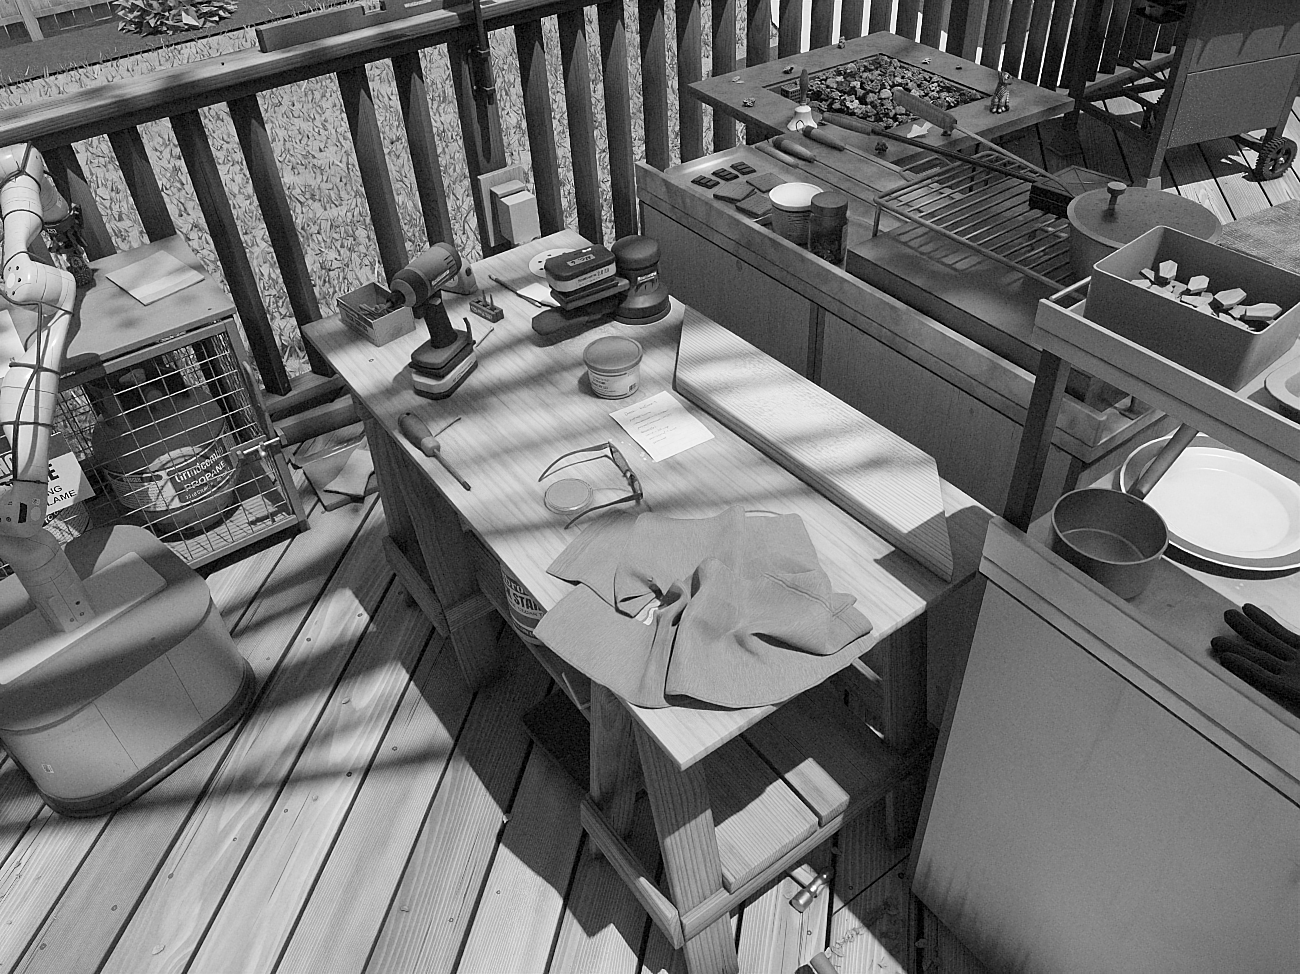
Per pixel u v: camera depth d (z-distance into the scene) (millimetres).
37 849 1995
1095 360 1001
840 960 1763
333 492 2731
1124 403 1483
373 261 4915
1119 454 1500
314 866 1945
